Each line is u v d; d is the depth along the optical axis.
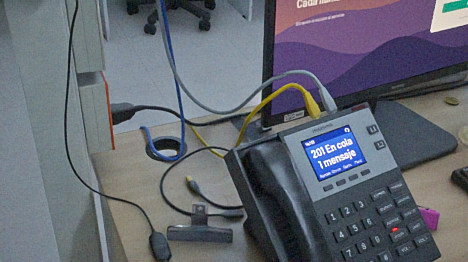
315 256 0.573
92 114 0.760
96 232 0.880
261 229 0.610
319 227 0.586
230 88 2.516
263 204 0.611
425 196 0.803
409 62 0.841
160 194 0.791
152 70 2.641
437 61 0.873
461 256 0.706
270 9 0.672
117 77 2.575
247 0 3.111
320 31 0.726
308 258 0.573
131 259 0.688
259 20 3.180
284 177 0.595
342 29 0.743
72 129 0.755
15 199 1.856
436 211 0.776
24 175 1.962
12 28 0.647
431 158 0.869
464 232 0.743
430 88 1.070
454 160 0.877
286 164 0.603
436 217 0.736
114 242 0.867
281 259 0.594
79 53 0.704
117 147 0.883
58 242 0.856
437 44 0.853
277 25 0.687
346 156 0.665
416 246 0.655
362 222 0.640
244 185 0.618
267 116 0.753
